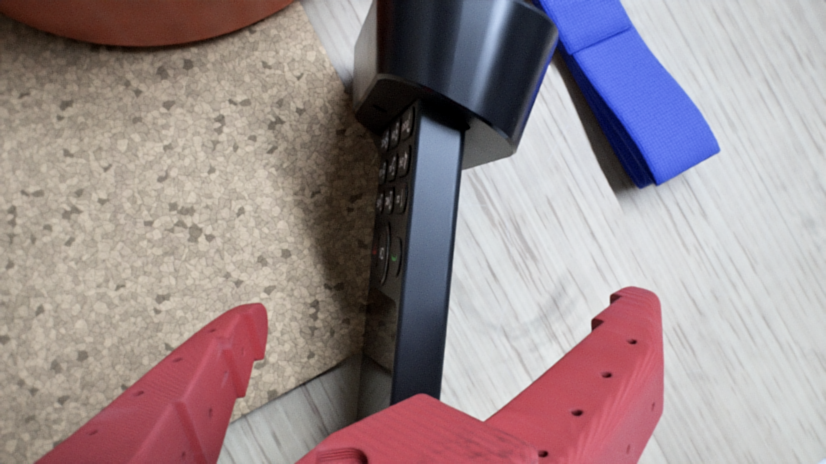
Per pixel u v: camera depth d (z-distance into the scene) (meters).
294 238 0.211
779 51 0.243
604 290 0.226
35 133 0.205
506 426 0.091
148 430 0.102
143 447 0.098
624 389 0.097
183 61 0.213
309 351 0.208
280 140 0.214
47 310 0.200
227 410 0.126
